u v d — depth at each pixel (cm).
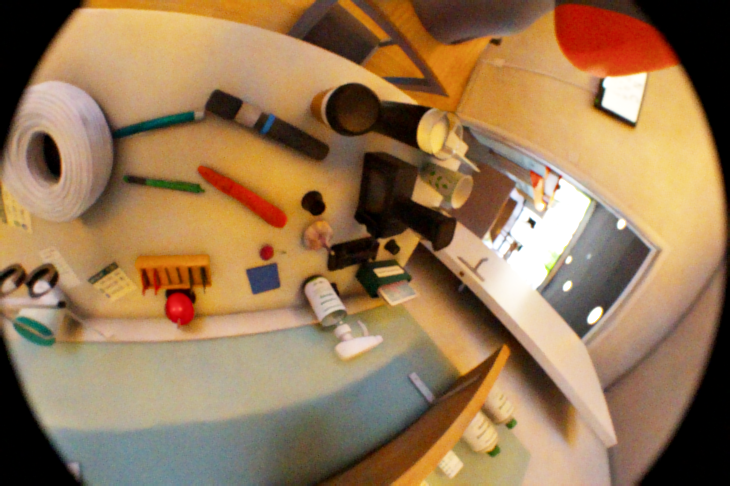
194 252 26.3
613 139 42.4
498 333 73.8
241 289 37.1
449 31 23.6
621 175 43.5
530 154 106.9
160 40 6.1
